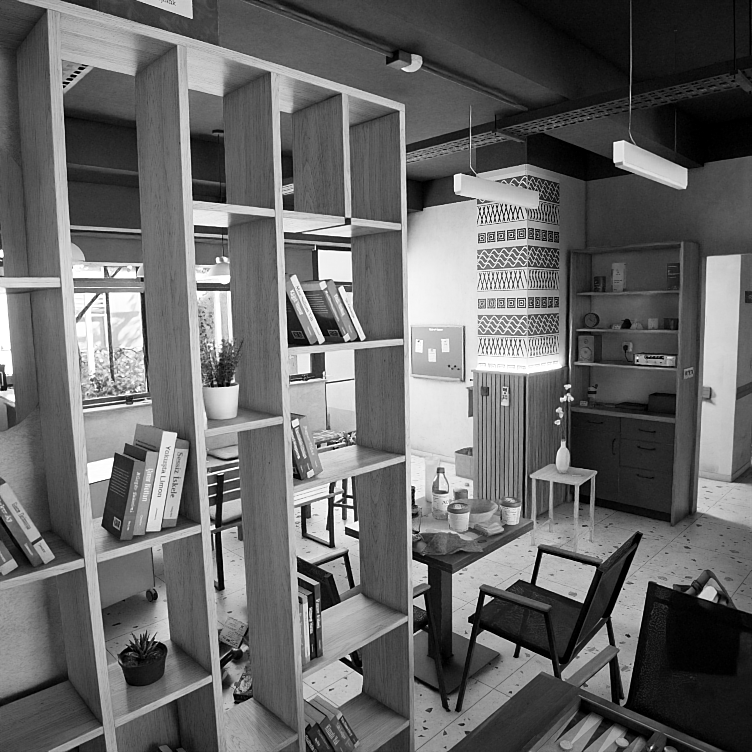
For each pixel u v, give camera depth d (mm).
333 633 1892
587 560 2731
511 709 1583
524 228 4771
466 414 6668
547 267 5012
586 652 3075
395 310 1903
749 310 5947
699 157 4598
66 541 1319
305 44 2380
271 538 1677
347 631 1902
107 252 4996
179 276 1384
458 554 2608
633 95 2810
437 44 2408
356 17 2160
